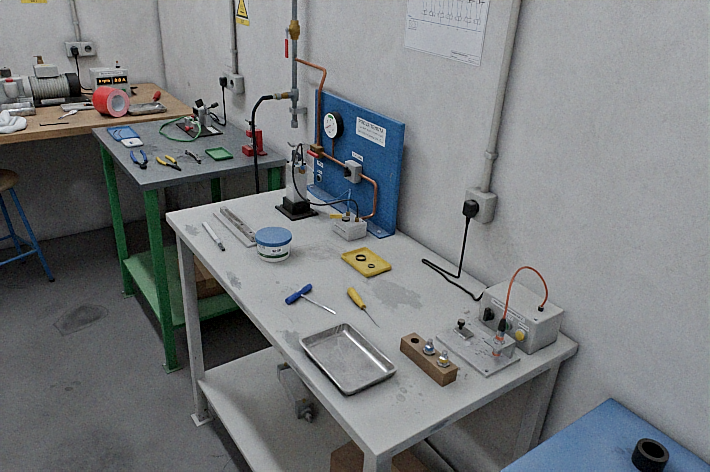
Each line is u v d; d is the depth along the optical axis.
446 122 1.513
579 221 1.241
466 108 1.441
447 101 1.492
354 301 1.398
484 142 1.417
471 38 1.373
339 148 1.875
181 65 3.145
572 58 1.164
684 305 1.089
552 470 1.077
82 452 2.042
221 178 3.033
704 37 0.954
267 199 1.945
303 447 1.840
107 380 2.376
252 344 2.636
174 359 2.437
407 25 1.550
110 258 3.265
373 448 1.003
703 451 1.126
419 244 1.705
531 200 1.337
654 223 1.101
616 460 1.106
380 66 1.690
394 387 1.145
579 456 1.111
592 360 1.298
